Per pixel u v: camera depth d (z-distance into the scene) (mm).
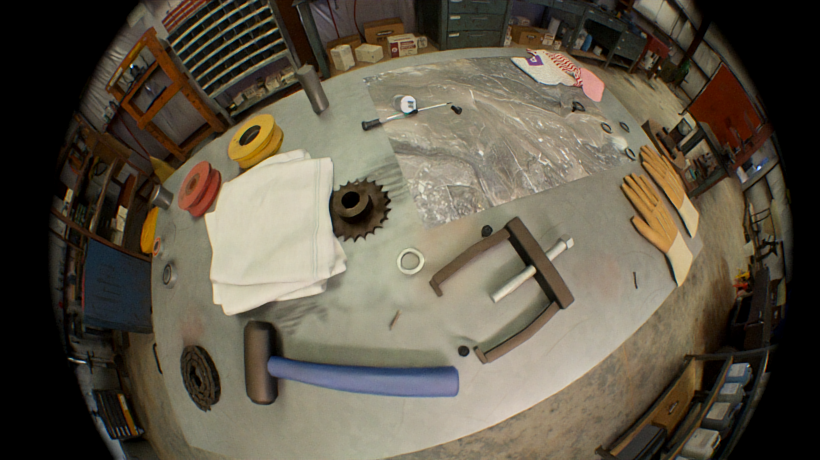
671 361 862
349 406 229
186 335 249
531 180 308
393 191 309
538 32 1459
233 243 268
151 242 838
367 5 1338
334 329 258
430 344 251
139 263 941
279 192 282
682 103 1961
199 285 276
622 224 286
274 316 263
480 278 271
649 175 316
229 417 212
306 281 258
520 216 293
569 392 919
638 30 1088
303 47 1411
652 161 309
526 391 228
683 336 900
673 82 2146
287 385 235
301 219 284
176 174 363
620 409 832
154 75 650
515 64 400
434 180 310
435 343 251
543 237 284
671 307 987
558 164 317
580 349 238
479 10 1129
